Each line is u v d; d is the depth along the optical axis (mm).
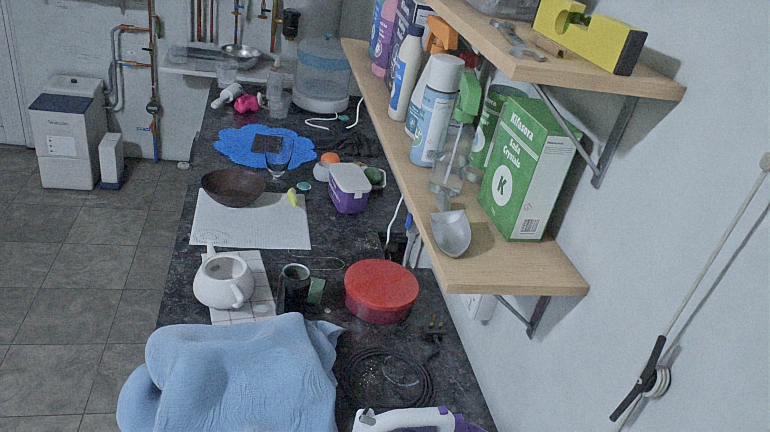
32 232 2631
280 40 3184
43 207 2811
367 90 1327
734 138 564
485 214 907
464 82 863
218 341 936
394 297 1217
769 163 480
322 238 1461
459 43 1329
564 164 787
